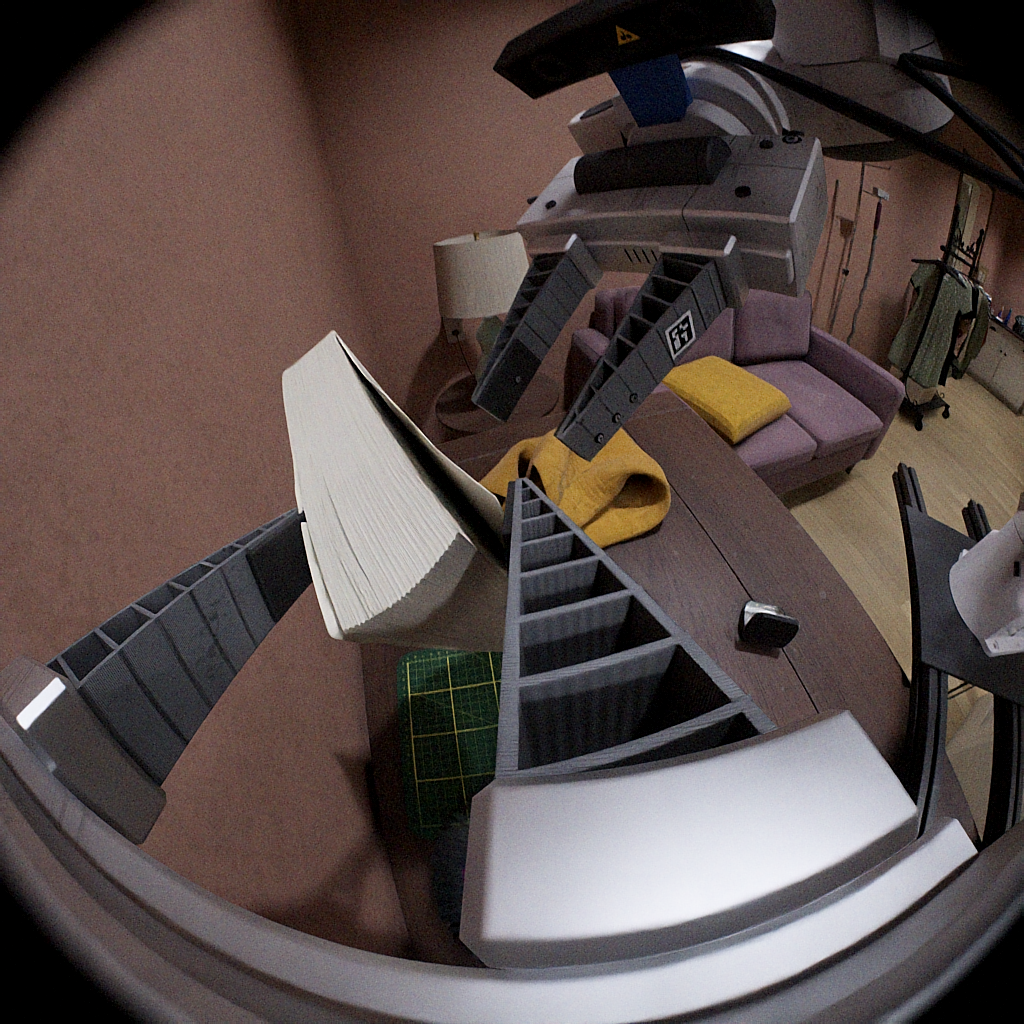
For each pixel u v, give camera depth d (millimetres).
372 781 346
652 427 657
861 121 53
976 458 1446
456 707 369
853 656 329
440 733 350
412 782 314
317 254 633
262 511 323
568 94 741
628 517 497
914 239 1237
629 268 147
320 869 186
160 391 187
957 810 147
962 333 1160
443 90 666
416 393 1499
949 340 1236
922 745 205
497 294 881
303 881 161
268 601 72
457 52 564
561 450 490
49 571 82
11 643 50
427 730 353
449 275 855
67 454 101
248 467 310
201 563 62
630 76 81
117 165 85
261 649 258
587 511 476
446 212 1004
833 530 1303
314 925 138
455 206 996
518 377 150
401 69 571
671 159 92
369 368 1025
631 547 488
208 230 234
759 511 500
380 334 1267
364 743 372
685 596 429
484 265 822
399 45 499
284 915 123
